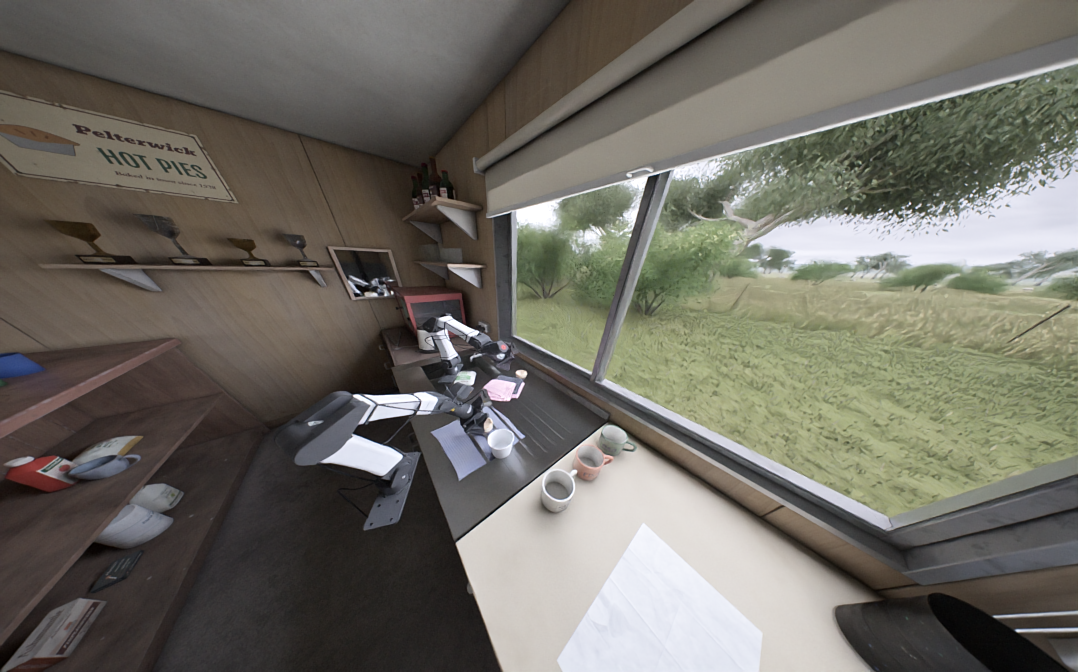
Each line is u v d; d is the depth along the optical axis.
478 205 0.990
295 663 0.668
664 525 0.487
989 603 0.313
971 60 0.211
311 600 0.790
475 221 1.091
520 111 0.666
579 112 0.516
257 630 0.723
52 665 0.608
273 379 1.430
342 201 1.244
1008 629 0.268
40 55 0.669
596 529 0.474
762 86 0.307
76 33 0.593
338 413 0.345
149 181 0.881
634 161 0.459
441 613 0.774
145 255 0.951
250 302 1.207
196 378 1.184
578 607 0.365
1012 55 0.196
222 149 0.946
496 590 0.380
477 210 1.032
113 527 0.795
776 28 0.284
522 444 0.685
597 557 0.429
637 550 0.442
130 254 0.929
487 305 1.328
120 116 0.795
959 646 0.254
